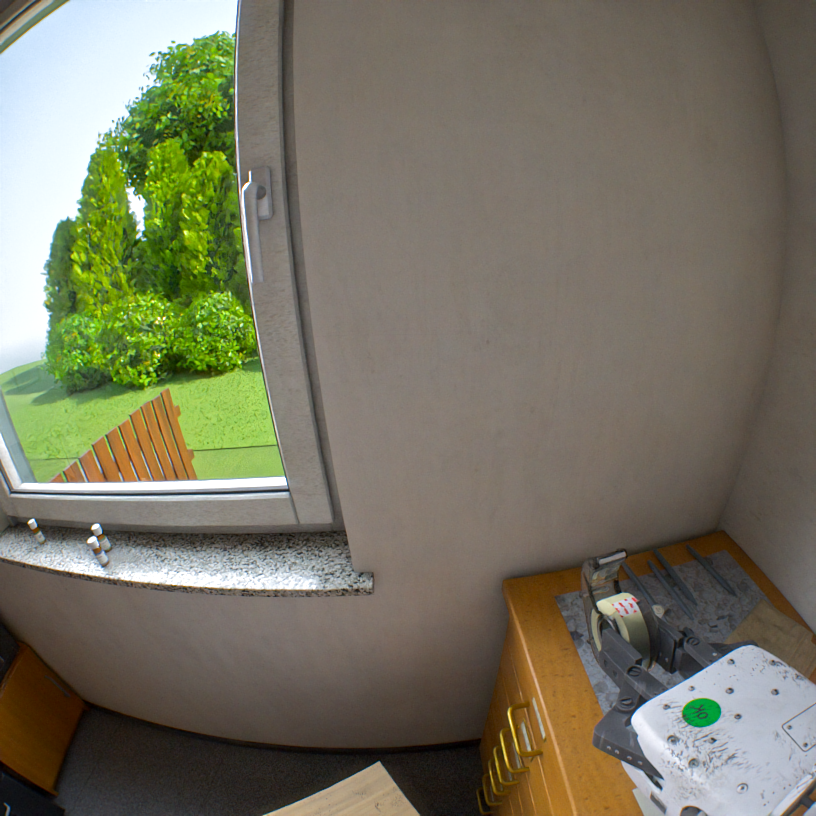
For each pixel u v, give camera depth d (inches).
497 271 15.38
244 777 32.30
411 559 21.94
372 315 15.84
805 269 13.80
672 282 15.85
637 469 20.52
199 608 23.29
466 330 16.41
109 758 28.64
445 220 14.34
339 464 18.81
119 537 24.11
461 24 10.41
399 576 22.52
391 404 17.65
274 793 30.92
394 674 27.97
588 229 14.71
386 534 20.96
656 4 8.96
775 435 18.19
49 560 20.44
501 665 24.54
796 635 12.93
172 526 24.70
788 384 16.78
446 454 19.00
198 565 22.17
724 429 19.98
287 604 23.22
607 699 13.92
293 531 25.38
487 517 20.97
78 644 26.68
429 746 36.79
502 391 17.77
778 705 3.53
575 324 16.58
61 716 28.01
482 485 19.98
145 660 27.06
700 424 19.61
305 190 13.36
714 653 6.06
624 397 18.40
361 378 17.01
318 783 33.03
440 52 11.06
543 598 20.55
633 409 18.75
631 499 21.50
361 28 10.30
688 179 13.54
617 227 14.67
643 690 5.95
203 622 24.03
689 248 15.09
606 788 9.88
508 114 12.43
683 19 9.16
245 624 24.14
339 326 15.93
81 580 22.06
